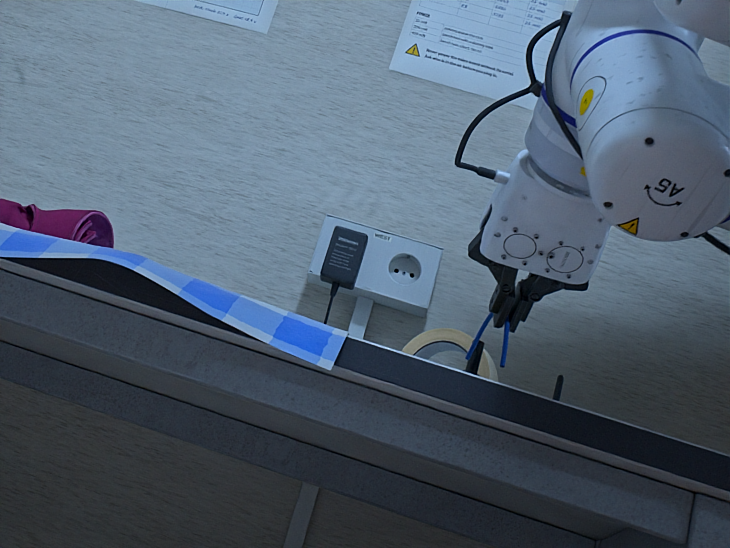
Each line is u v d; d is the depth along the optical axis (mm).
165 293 1076
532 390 1500
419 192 1624
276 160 1658
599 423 1003
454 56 1710
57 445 1507
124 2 1785
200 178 1653
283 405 1055
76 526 1463
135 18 1771
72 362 1493
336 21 1748
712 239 928
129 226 1629
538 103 1061
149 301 1073
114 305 1109
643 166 846
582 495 1006
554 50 1043
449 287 1564
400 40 1727
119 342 1089
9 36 1771
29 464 1499
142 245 1616
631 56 921
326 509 1453
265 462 1434
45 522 1467
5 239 1071
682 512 996
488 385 1022
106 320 1098
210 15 1765
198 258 1603
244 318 1013
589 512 1007
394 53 1718
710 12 697
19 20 1782
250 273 1589
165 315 1075
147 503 1469
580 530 1358
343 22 1746
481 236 1127
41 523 1467
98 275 1087
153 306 1071
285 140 1670
